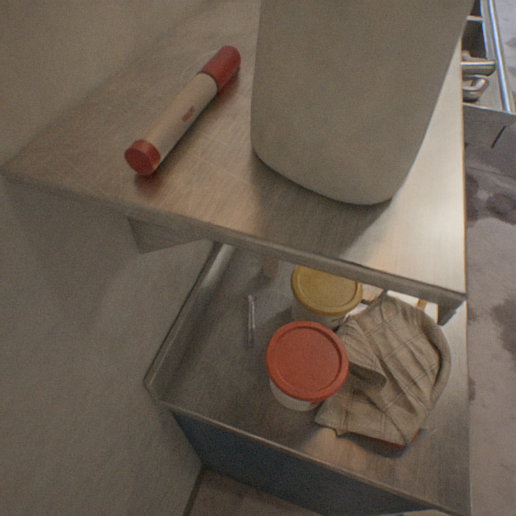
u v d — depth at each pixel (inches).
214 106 9.46
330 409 21.04
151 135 7.46
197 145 8.39
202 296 23.16
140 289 15.83
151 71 10.53
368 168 6.41
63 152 8.07
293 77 6.00
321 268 6.71
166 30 12.28
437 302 6.38
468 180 88.81
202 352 23.06
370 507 28.09
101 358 14.21
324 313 20.89
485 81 42.17
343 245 6.68
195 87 8.72
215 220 6.94
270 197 7.39
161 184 7.52
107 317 13.81
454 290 6.16
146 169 7.52
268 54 6.18
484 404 55.64
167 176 7.68
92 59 9.48
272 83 6.41
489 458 51.07
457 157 8.48
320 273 22.69
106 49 9.86
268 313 24.96
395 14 4.67
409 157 6.44
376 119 5.73
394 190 7.02
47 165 7.78
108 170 7.74
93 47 9.40
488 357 60.41
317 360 19.19
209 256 24.09
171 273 18.68
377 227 6.99
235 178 7.71
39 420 11.53
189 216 6.99
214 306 25.15
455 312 6.45
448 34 4.92
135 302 15.71
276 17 5.66
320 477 25.21
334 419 20.75
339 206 7.30
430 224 7.09
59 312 11.03
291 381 18.48
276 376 18.45
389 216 7.18
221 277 26.40
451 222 7.15
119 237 13.10
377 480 19.05
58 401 12.23
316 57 5.54
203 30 12.49
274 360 19.10
